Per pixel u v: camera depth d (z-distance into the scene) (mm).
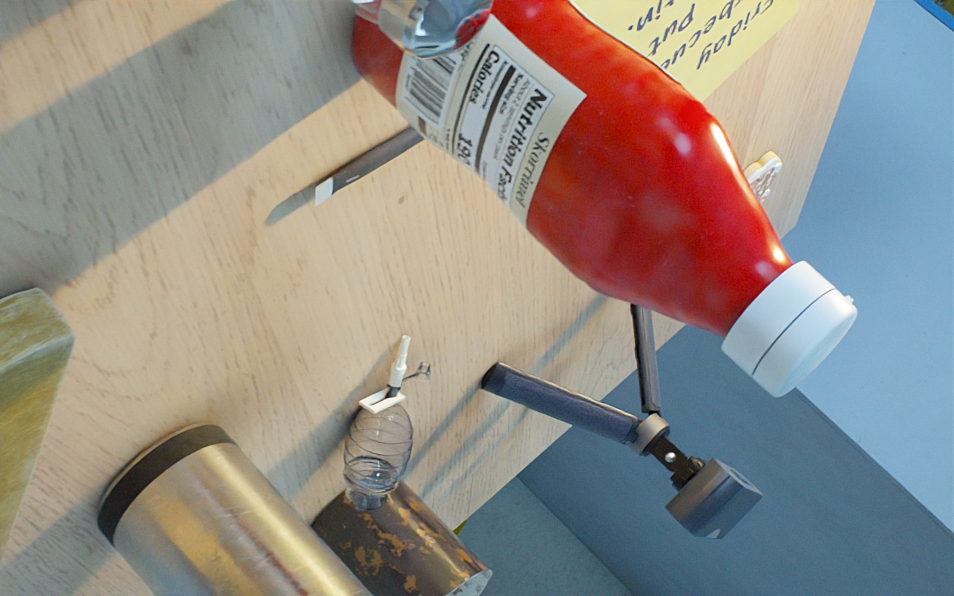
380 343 761
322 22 504
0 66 398
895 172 1429
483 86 479
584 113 456
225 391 664
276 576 617
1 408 474
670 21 729
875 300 1370
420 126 516
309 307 665
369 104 570
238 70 487
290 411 738
